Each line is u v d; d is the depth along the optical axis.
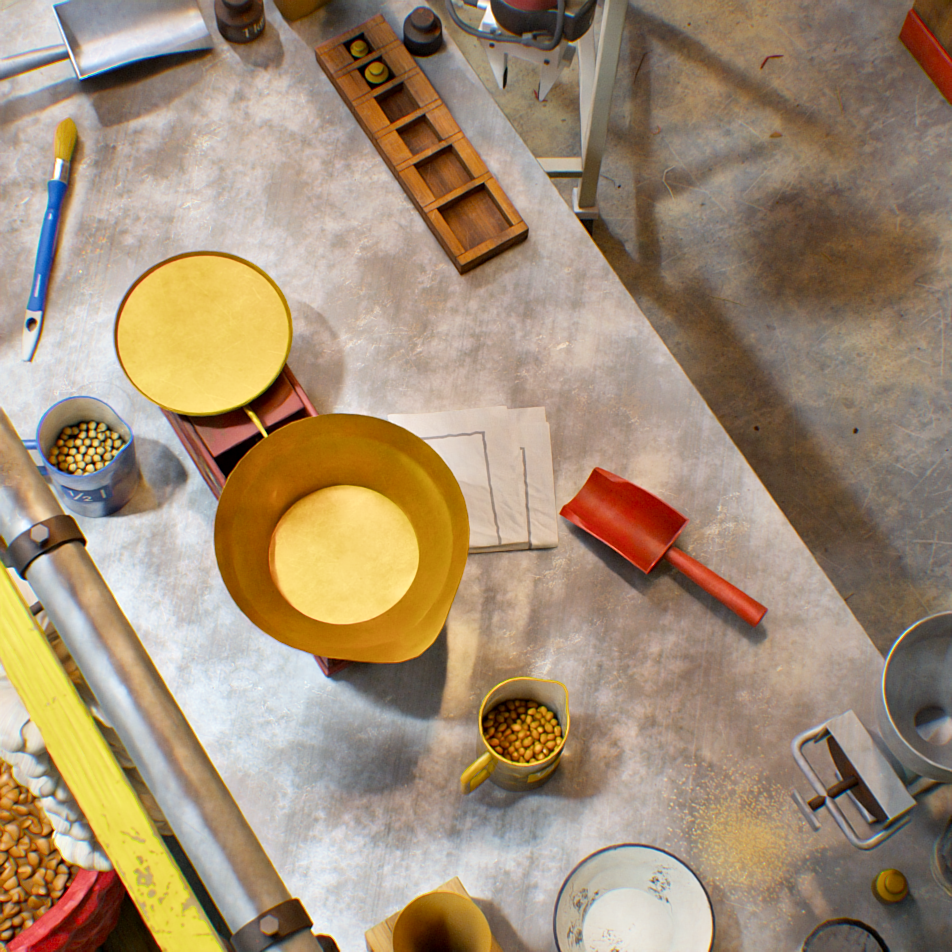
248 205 2.427
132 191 2.430
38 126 2.454
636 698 2.256
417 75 2.453
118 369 2.362
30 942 2.524
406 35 2.463
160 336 2.249
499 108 2.471
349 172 2.442
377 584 2.162
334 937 2.174
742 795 2.226
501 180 2.442
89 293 2.390
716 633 2.280
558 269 2.409
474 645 2.271
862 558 3.212
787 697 2.259
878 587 3.198
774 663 2.270
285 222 2.421
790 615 2.287
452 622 2.279
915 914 2.190
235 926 1.058
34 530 1.105
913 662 1.994
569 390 2.363
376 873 2.194
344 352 2.373
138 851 0.678
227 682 2.254
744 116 3.440
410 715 2.247
